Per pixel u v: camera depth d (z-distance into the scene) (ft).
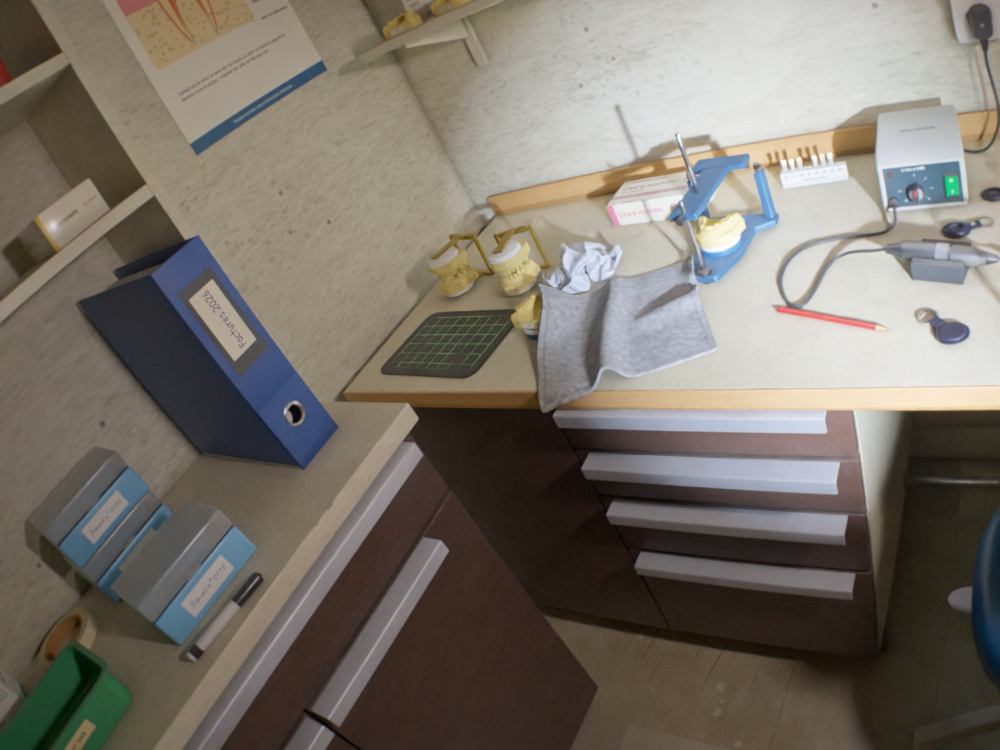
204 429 3.127
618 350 3.018
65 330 2.855
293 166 3.939
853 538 2.945
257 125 3.723
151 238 2.797
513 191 4.967
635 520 3.447
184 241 2.523
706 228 3.228
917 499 4.606
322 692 2.545
